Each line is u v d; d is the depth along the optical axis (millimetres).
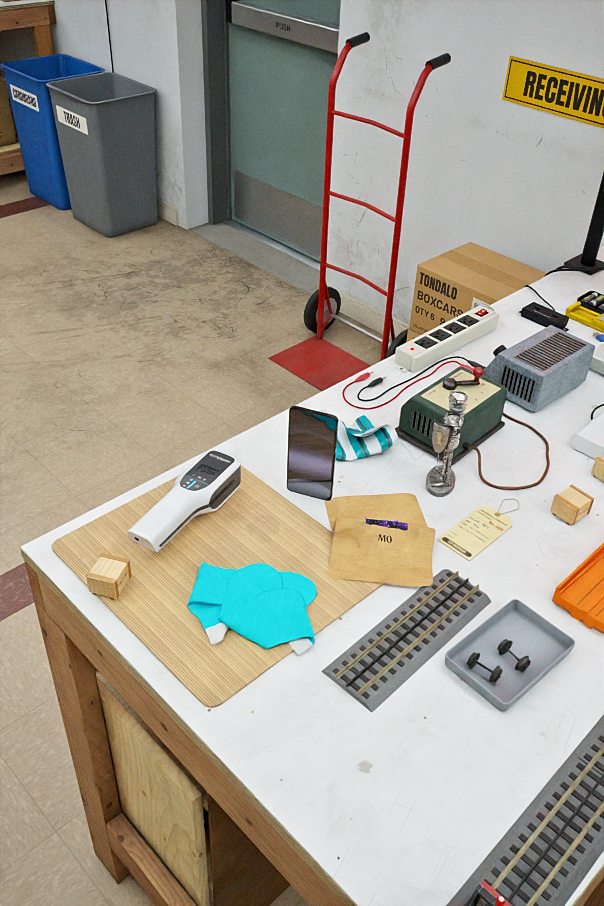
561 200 2672
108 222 4112
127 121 3896
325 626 1101
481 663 1064
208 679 1026
